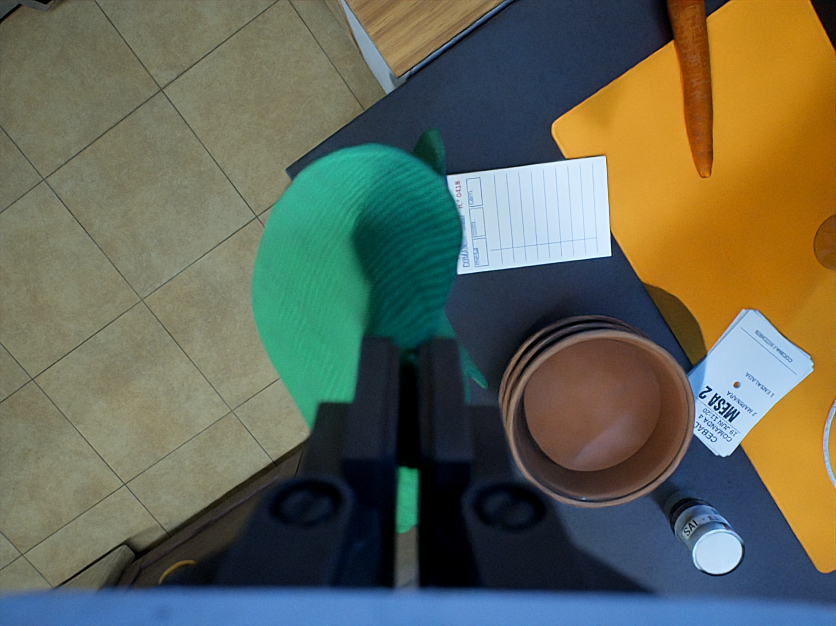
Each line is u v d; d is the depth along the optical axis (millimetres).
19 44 1510
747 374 638
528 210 596
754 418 648
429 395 111
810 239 615
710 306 627
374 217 158
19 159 1566
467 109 587
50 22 1501
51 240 1610
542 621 54
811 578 699
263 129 1562
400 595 57
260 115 1555
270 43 1520
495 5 561
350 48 1526
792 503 675
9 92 1533
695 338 634
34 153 1564
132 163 1573
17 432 1717
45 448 1728
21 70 1523
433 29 563
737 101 586
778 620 55
